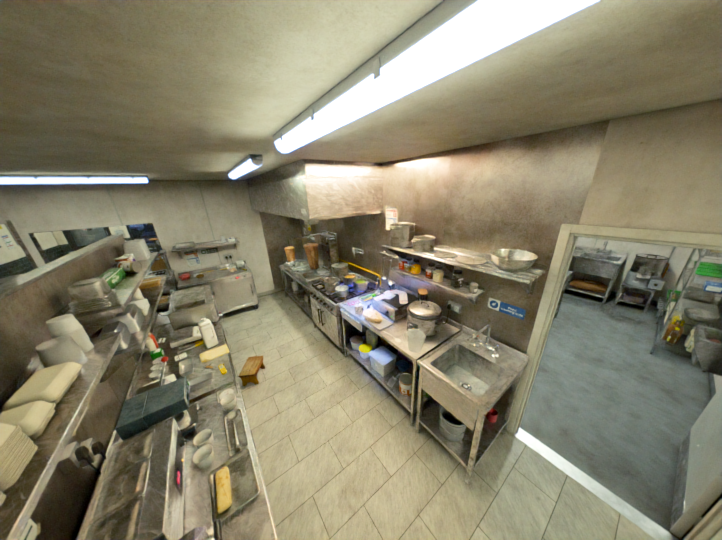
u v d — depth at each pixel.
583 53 0.592
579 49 0.573
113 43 0.482
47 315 1.159
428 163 2.225
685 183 1.100
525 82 0.745
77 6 0.387
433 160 2.173
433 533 1.574
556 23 0.477
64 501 0.959
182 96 0.744
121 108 0.819
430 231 2.402
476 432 1.614
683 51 0.602
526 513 1.651
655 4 0.436
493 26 0.368
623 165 1.242
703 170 1.054
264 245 5.120
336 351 3.418
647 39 0.544
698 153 1.054
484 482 1.834
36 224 3.191
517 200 1.688
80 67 0.562
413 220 2.556
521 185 1.645
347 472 1.936
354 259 3.814
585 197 1.392
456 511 1.676
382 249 3.136
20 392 0.792
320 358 3.287
